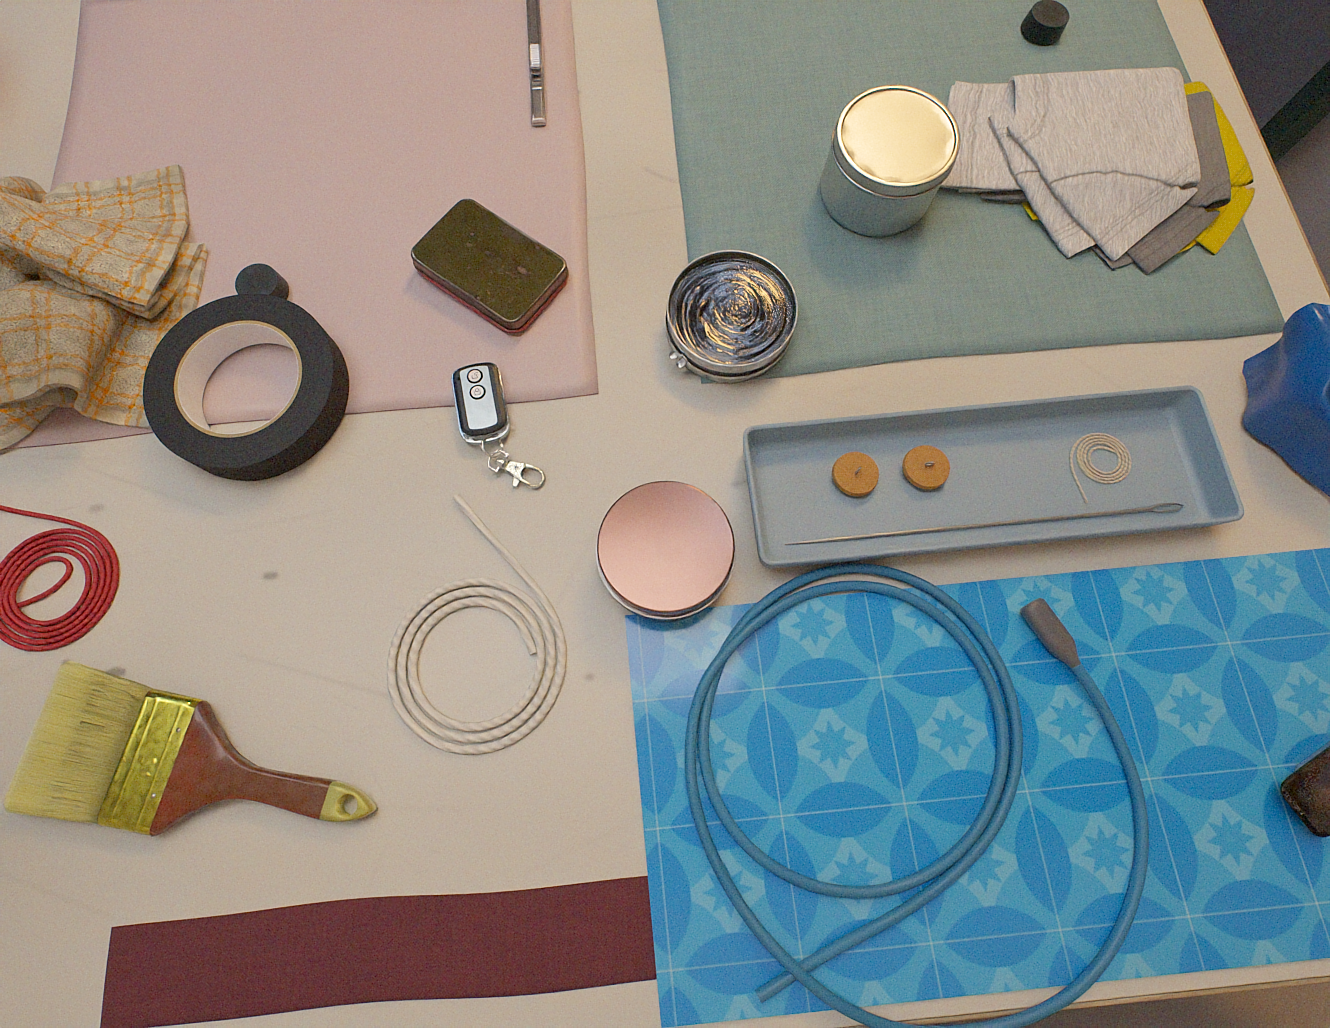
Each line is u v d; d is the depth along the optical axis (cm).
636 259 50.6
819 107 54.2
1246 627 42.4
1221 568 43.4
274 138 53.9
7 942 38.4
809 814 39.6
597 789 40.3
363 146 53.6
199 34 56.8
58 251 44.2
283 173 52.9
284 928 38.3
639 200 52.1
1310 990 65.2
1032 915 38.0
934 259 50.1
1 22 58.0
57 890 39.1
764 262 47.4
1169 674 41.6
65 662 41.6
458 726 40.9
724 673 41.9
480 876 39.0
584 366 47.9
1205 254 49.9
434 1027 37.0
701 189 52.1
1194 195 49.3
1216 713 41.0
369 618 43.3
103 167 53.3
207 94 55.2
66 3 58.5
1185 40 56.0
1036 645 42.2
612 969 37.6
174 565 44.4
